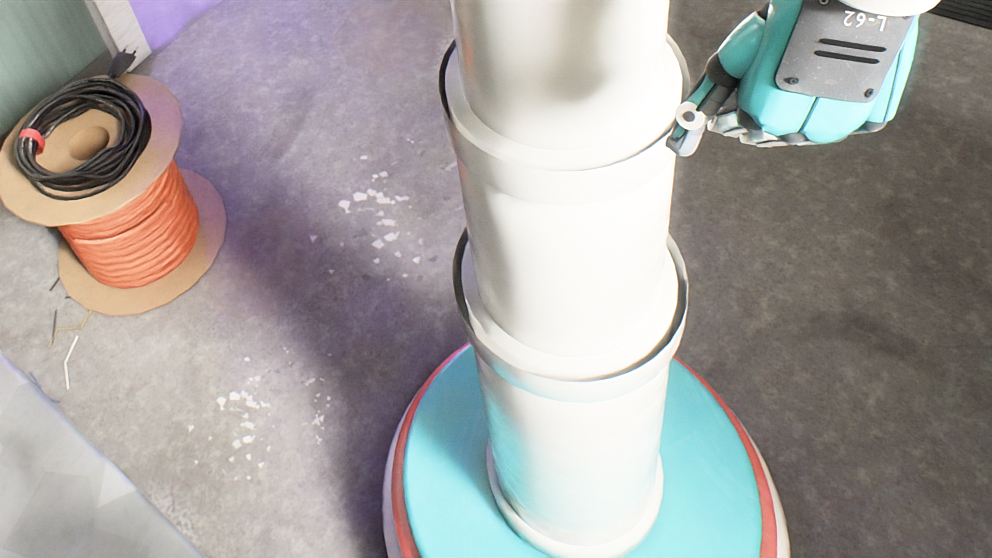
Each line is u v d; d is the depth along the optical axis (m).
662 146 0.467
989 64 1.310
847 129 0.313
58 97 1.265
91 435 1.166
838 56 0.297
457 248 0.682
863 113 0.310
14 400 0.213
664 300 0.613
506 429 0.710
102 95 1.278
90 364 1.243
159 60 1.692
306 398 1.144
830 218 1.182
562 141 0.465
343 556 1.000
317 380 1.159
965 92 1.283
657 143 0.461
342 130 1.469
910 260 1.118
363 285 1.249
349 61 1.586
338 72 1.571
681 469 0.860
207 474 1.098
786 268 1.143
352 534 1.015
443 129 1.428
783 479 0.969
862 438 0.982
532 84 0.442
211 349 1.223
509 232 0.525
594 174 0.460
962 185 1.178
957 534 0.901
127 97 1.273
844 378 1.032
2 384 0.216
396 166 1.392
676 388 0.916
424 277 1.239
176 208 1.296
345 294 1.244
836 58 0.297
